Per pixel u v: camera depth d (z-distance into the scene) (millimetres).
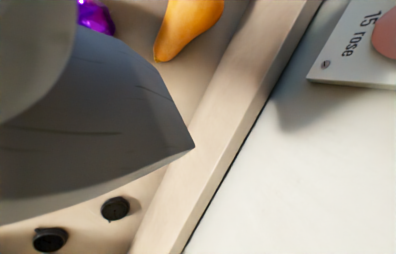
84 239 334
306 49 170
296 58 178
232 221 175
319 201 115
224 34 285
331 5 163
